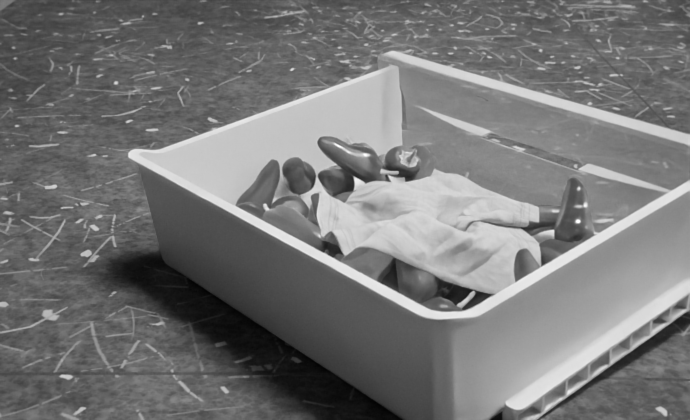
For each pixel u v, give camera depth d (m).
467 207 0.970
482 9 2.222
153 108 1.539
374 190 1.070
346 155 1.095
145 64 1.769
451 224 0.977
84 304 0.971
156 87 1.642
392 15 2.159
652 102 1.596
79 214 1.168
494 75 1.734
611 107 1.571
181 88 1.635
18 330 0.926
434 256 0.887
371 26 2.063
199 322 0.941
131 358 0.883
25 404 0.819
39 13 2.117
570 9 2.226
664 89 1.663
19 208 1.182
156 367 0.870
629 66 1.793
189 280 1.019
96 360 0.880
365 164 1.092
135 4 2.219
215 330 0.928
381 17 2.140
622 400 0.834
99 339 0.912
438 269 0.888
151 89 1.631
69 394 0.832
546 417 0.810
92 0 2.247
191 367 0.870
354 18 2.129
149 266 1.047
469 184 1.100
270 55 1.840
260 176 1.071
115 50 1.853
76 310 0.961
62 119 1.484
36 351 0.893
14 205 1.190
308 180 1.092
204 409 0.813
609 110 1.557
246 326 0.935
